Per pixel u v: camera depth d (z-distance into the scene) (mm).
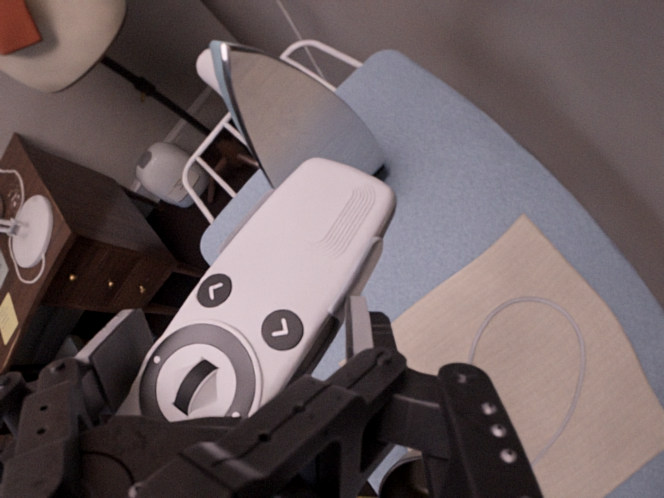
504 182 312
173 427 77
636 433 283
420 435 84
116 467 70
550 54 209
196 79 1155
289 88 210
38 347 1952
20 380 105
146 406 127
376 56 343
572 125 263
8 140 966
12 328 1010
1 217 999
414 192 362
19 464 62
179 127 1305
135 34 883
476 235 339
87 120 1079
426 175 351
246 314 121
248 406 119
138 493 53
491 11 219
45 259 889
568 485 326
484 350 355
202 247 509
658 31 104
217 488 52
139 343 137
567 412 319
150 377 128
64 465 60
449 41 314
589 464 312
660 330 257
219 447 61
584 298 293
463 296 356
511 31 223
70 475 62
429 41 344
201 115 1304
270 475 56
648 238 276
